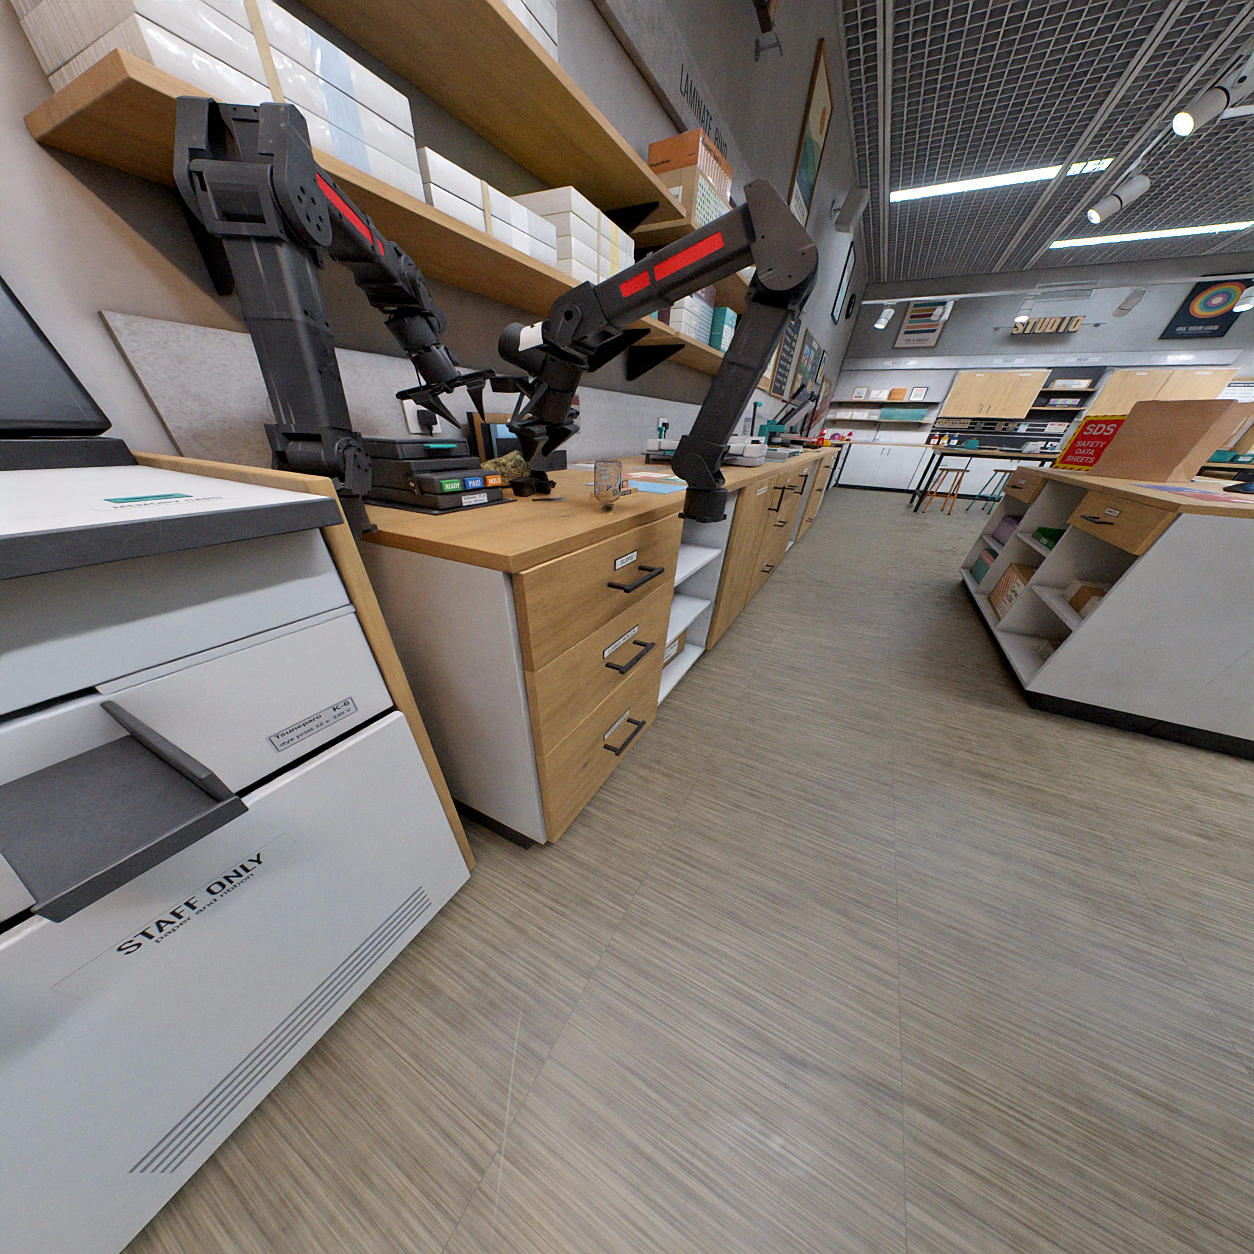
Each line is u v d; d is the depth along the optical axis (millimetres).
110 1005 336
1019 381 5575
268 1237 467
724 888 839
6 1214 323
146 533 247
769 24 1431
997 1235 485
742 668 1610
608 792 1046
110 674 283
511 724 628
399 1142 531
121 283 551
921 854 922
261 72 445
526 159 941
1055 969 731
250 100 445
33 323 396
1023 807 1050
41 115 443
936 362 6027
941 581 2664
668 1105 568
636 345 1541
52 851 220
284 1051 517
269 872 417
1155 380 5064
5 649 242
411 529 520
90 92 399
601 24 1021
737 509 1251
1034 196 3682
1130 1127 565
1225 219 3958
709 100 1436
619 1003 666
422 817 594
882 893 841
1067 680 1344
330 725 438
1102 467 1745
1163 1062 626
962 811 1032
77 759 278
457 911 782
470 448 1092
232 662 342
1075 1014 674
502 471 828
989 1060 621
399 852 576
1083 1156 541
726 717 1334
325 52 482
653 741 1221
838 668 1636
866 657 1724
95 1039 335
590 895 817
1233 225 4068
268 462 737
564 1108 562
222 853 371
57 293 513
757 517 1499
